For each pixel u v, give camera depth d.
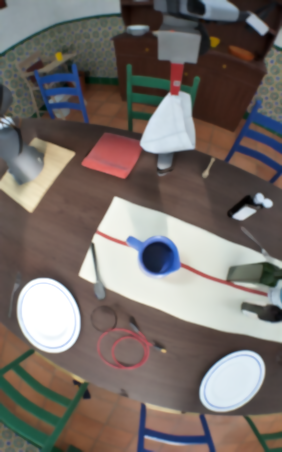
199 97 1.417
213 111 1.507
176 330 0.453
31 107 1.591
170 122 0.362
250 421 0.450
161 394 0.382
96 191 0.593
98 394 0.917
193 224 0.552
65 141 0.678
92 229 0.551
